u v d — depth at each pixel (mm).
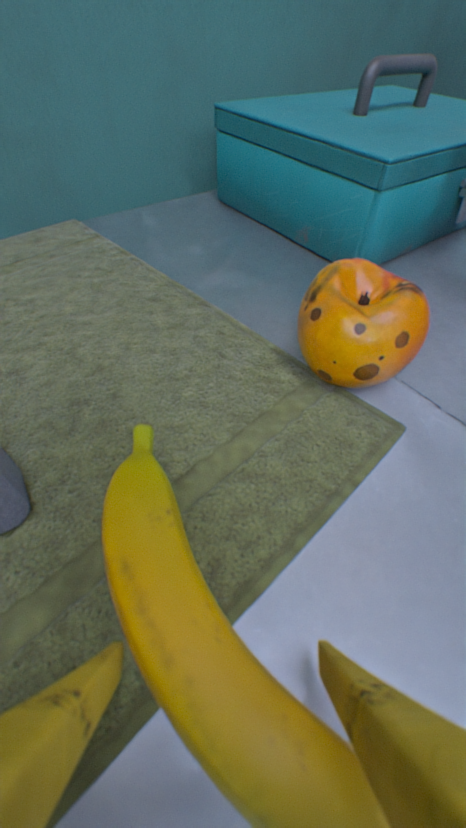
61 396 212
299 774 88
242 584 149
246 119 336
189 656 104
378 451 195
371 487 185
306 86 470
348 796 86
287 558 156
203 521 166
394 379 238
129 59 342
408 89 461
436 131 314
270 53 416
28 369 226
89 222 376
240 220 393
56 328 253
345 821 83
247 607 143
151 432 179
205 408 210
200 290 299
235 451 191
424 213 328
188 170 444
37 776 64
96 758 114
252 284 308
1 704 121
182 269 320
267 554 157
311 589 153
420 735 68
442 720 73
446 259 352
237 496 175
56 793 72
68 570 150
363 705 83
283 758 90
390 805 68
